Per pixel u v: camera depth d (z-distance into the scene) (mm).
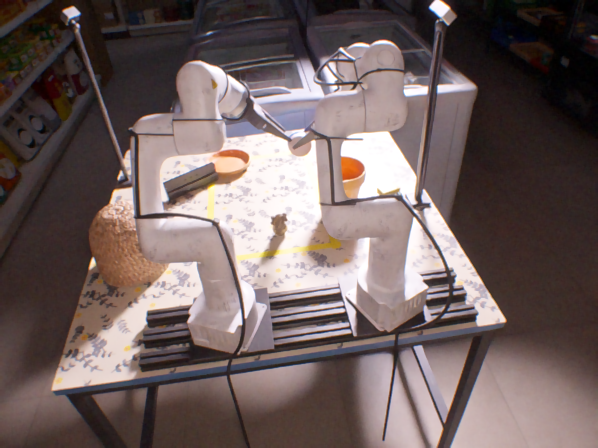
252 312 932
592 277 2078
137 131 790
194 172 1431
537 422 1566
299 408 1664
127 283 1126
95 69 4219
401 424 1594
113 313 1073
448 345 1840
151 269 1130
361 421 1611
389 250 865
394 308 899
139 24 5538
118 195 1467
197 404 1698
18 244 2509
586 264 2146
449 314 978
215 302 890
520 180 2721
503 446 1509
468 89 1778
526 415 1588
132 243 1073
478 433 1550
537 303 1980
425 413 1620
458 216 2485
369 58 802
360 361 1806
